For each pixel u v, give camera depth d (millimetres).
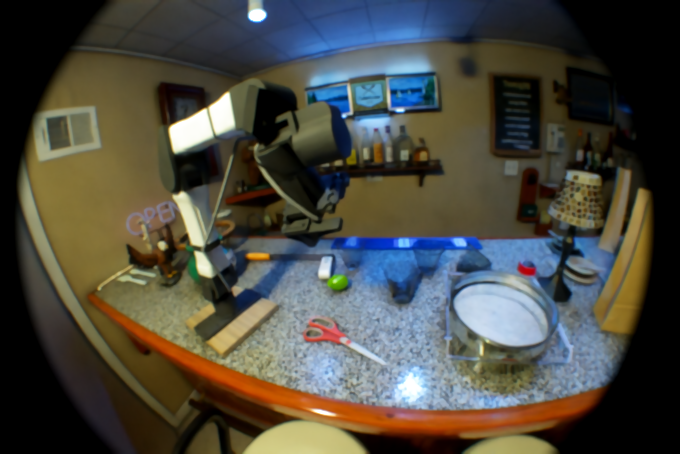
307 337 448
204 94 1229
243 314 523
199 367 378
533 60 1014
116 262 789
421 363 359
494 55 1106
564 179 353
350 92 1416
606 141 988
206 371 370
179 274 755
